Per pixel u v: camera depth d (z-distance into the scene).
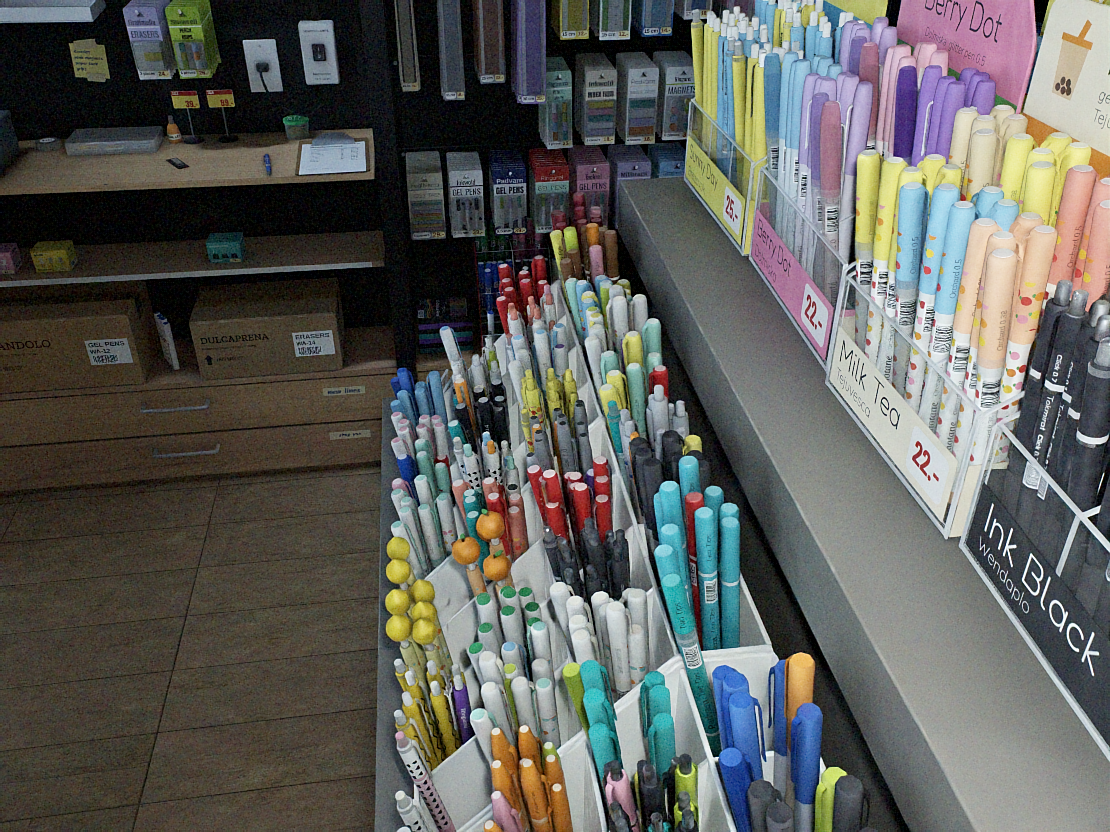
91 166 2.301
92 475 2.712
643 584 0.648
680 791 0.483
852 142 0.629
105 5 2.289
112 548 2.559
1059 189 0.483
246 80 2.444
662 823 0.470
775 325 0.681
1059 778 0.380
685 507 0.561
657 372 0.700
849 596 0.461
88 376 2.557
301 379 2.644
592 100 2.377
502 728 0.604
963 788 0.376
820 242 0.646
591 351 0.742
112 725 2.093
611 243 0.847
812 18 0.721
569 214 2.650
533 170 2.505
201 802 1.938
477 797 0.702
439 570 0.826
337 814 1.913
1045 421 0.421
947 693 0.413
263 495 2.738
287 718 2.103
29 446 2.641
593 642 0.559
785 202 0.704
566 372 0.778
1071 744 0.393
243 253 2.508
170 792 1.958
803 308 0.659
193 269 2.461
